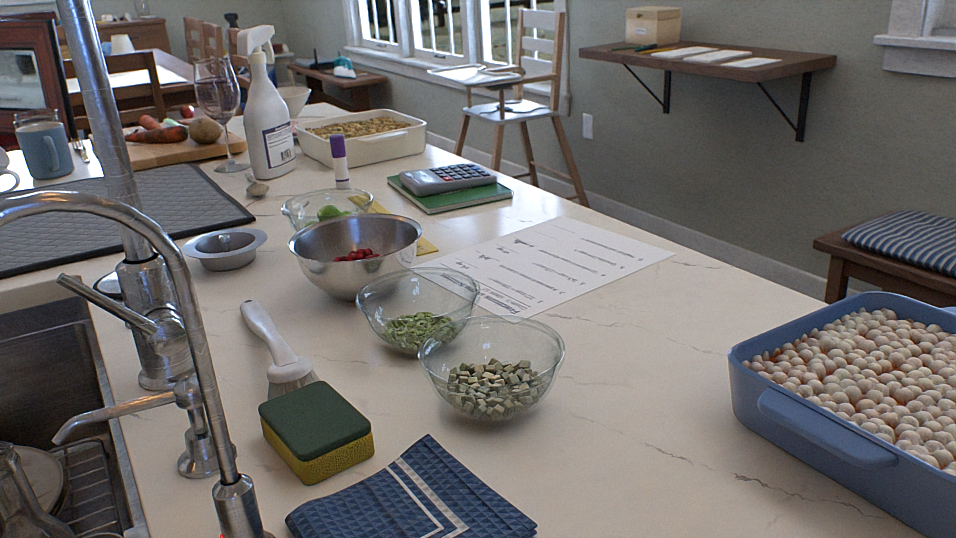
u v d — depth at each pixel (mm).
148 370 742
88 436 1120
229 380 752
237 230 1071
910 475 499
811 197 2620
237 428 675
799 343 676
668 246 1003
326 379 743
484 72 3367
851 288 2575
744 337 770
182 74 3883
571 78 3610
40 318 1037
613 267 947
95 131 657
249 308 866
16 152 1747
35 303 1024
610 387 700
